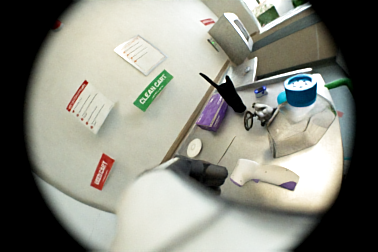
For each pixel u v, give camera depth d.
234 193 0.154
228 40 0.646
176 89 0.537
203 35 0.641
